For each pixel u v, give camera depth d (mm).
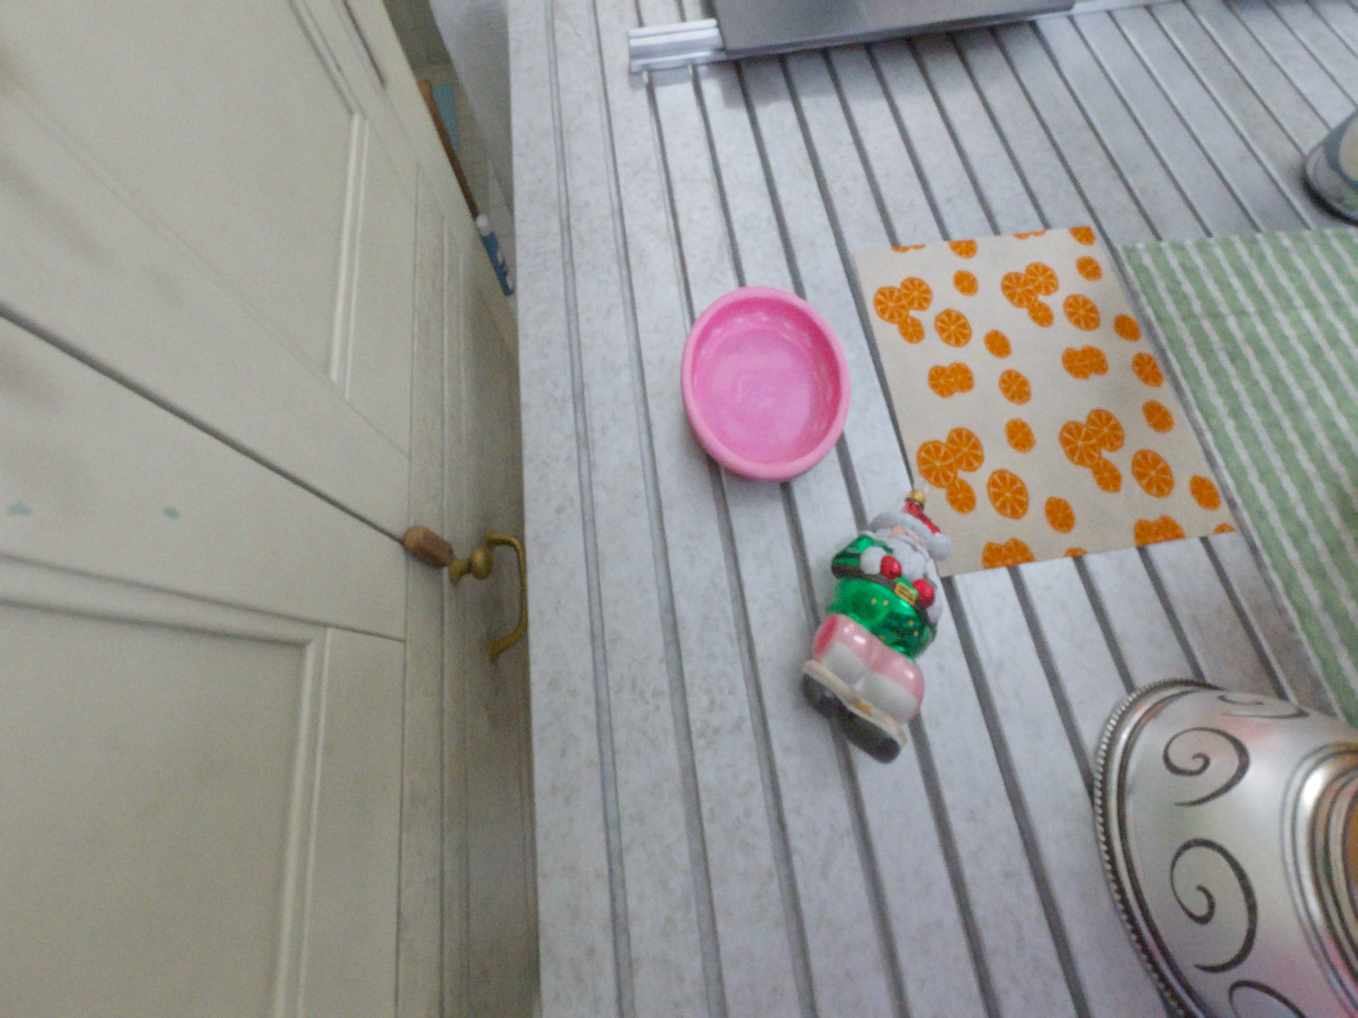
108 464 150
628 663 266
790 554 287
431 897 295
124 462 155
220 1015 167
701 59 428
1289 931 180
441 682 352
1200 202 385
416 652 319
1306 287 353
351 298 304
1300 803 190
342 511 262
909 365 330
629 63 431
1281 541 290
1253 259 361
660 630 272
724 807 244
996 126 417
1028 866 237
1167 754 226
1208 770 211
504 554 535
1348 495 300
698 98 435
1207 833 202
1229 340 337
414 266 409
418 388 378
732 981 221
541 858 236
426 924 286
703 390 312
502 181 1125
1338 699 261
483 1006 340
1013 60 441
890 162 395
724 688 262
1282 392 324
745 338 326
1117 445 312
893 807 245
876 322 341
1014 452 310
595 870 234
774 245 364
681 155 394
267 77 261
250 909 183
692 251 361
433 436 394
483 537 476
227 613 186
